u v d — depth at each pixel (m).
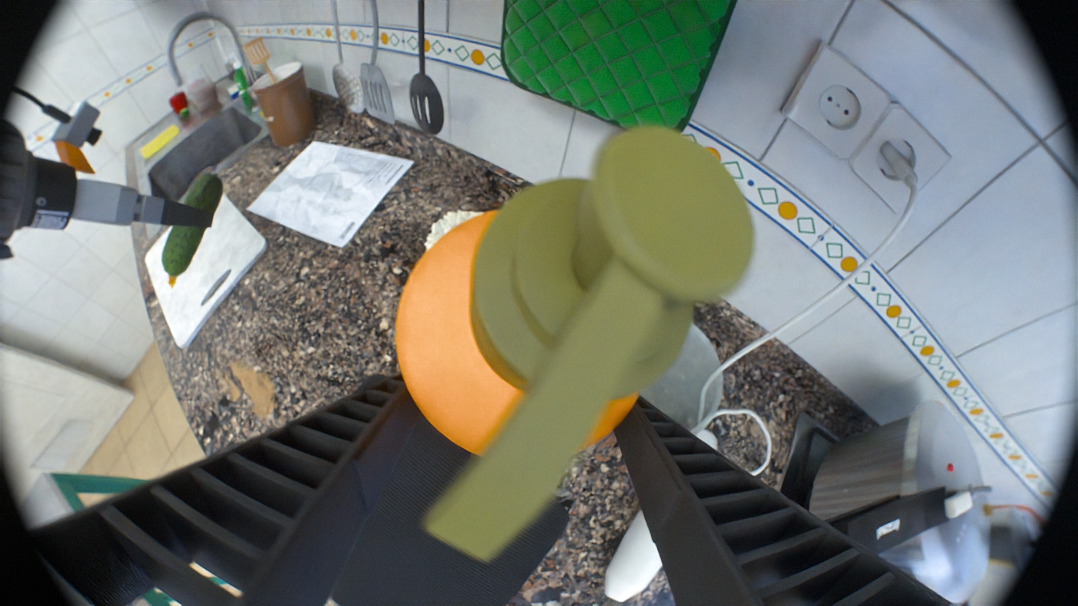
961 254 0.140
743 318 0.398
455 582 0.254
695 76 0.196
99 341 0.678
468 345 0.074
